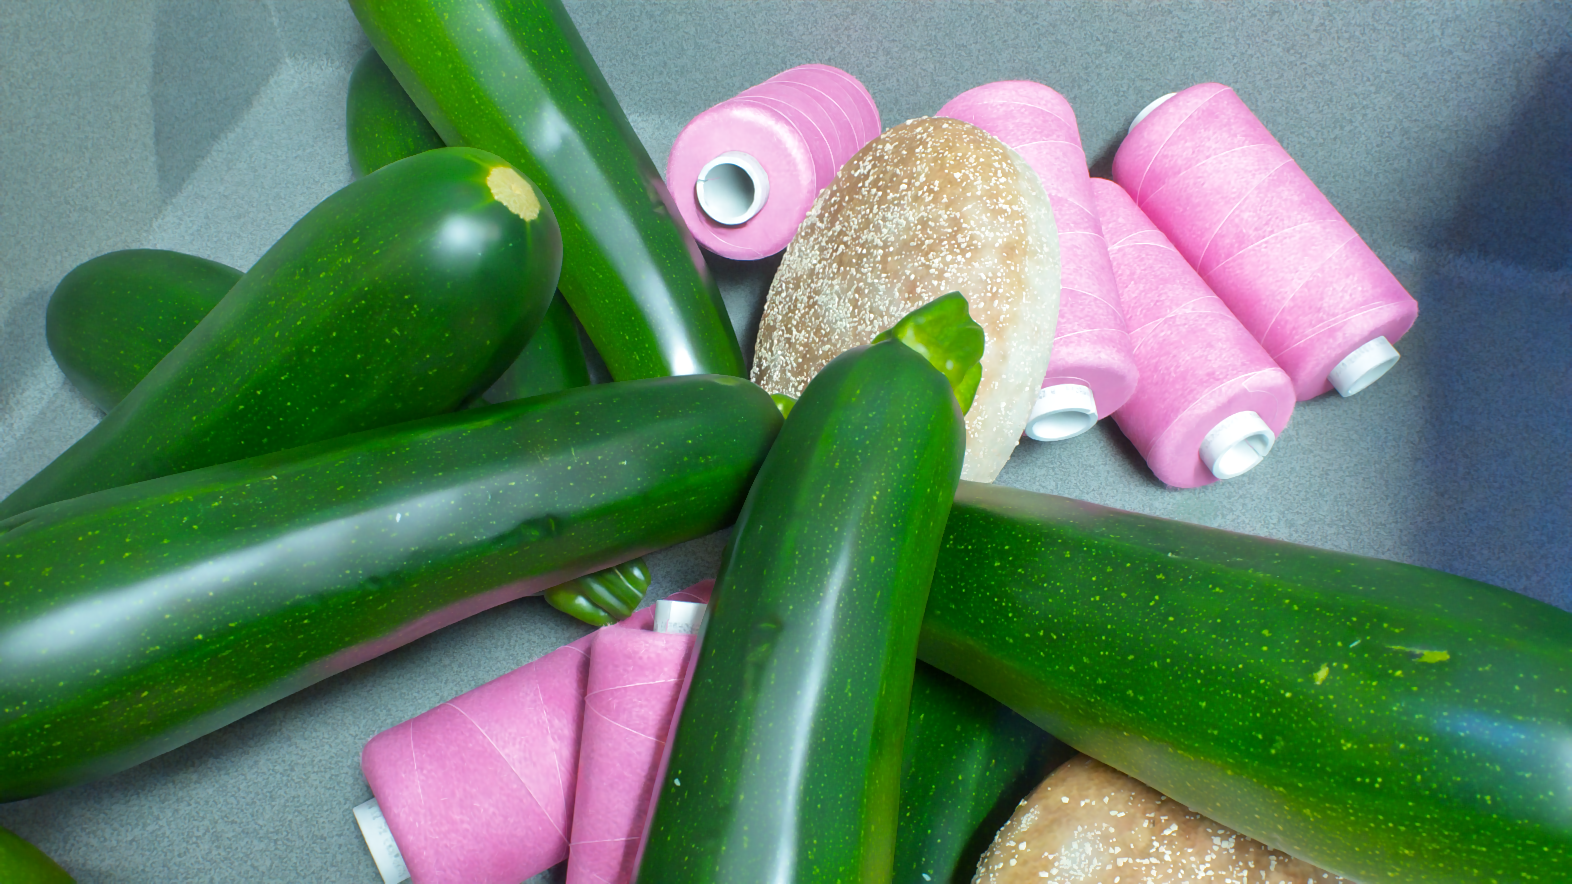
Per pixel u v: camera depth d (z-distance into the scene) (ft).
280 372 0.969
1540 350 1.446
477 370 0.986
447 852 0.999
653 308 1.269
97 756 0.867
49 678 0.833
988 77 1.519
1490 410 1.396
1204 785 0.794
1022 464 1.357
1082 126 1.530
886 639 0.836
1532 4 1.322
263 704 0.937
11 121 1.346
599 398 1.003
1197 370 1.251
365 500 0.916
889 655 0.837
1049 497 0.934
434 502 0.930
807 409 0.895
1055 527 0.889
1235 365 1.247
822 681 0.814
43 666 0.832
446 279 0.935
